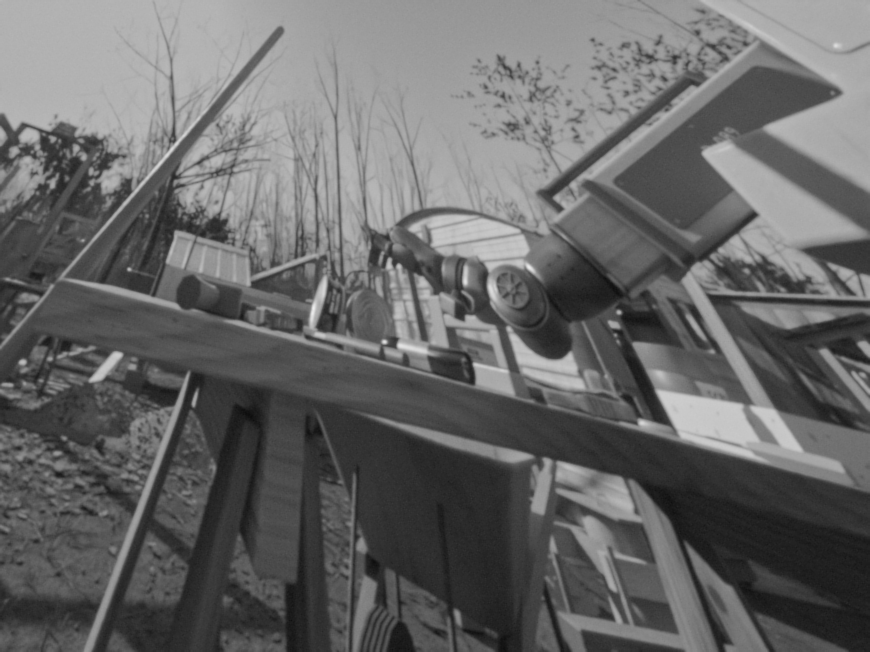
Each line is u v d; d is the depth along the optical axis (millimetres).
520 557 801
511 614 711
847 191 234
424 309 5095
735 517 543
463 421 289
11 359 320
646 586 1392
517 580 757
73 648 877
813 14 266
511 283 358
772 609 2182
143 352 259
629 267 319
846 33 249
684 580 547
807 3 270
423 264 442
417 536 791
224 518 240
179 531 1420
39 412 2172
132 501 1544
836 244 237
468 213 4923
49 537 1215
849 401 3095
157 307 281
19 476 1509
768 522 516
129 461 1875
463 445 1174
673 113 376
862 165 229
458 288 400
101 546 1237
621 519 1513
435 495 776
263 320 400
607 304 324
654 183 344
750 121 337
